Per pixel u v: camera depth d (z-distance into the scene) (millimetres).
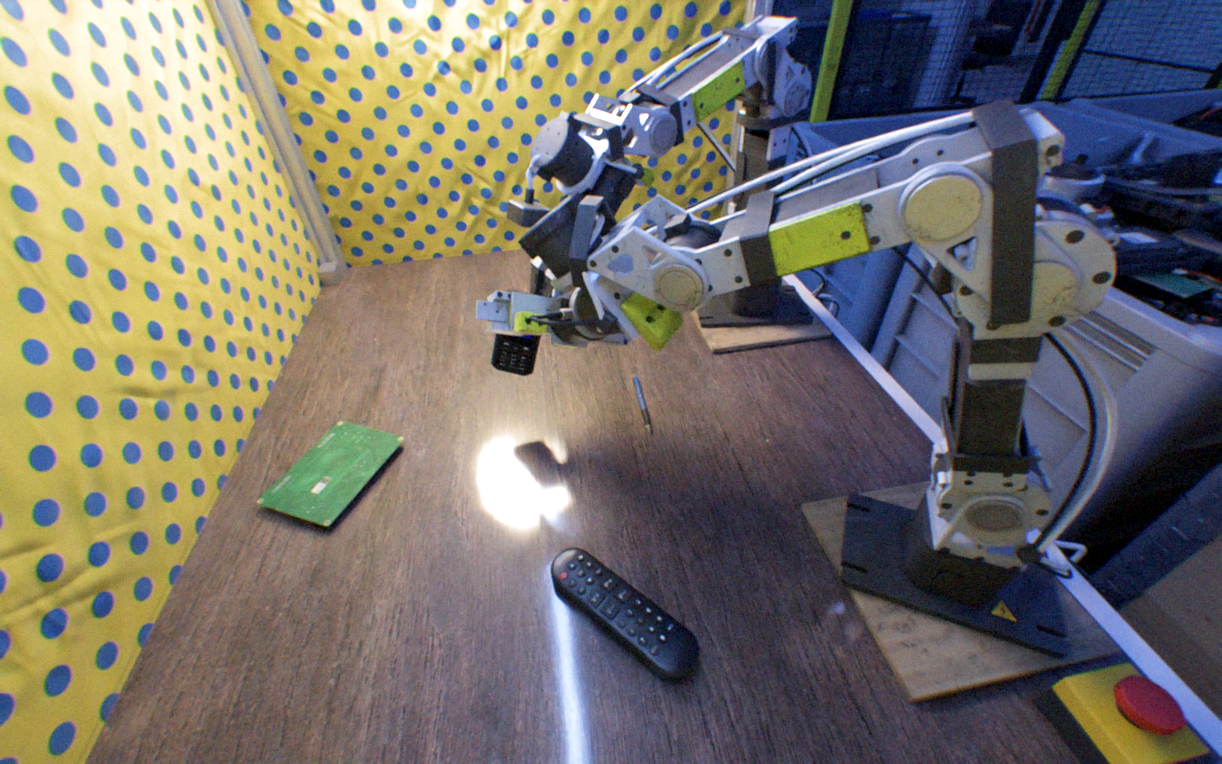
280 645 538
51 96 527
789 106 712
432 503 672
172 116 711
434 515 657
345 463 713
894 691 488
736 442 738
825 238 356
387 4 906
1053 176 1235
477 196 1145
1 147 468
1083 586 564
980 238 321
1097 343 1070
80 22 577
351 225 1135
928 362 1561
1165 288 1063
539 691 497
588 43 999
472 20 943
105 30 612
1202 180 1161
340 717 485
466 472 711
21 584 432
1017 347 360
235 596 581
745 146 787
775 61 653
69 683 460
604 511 654
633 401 812
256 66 896
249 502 682
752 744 459
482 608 562
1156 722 396
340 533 641
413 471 715
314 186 1066
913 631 519
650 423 764
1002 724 465
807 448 726
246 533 645
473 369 887
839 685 493
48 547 458
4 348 445
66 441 489
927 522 530
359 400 834
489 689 500
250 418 792
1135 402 1015
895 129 2133
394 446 735
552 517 650
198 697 502
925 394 1620
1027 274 320
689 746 459
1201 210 1088
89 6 593
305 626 552
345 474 698
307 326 1008
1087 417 1140
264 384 844
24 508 443
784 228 361
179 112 727
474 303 1055
